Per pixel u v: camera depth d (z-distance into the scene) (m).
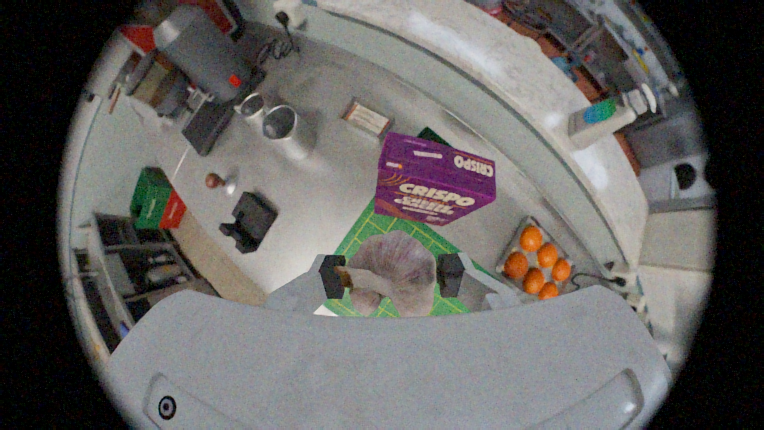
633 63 0.686
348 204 0.451
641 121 1.174
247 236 0.430
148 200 0.853
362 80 0.463
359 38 0.344
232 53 0.319
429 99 0.407
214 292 1.262
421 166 0.240
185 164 0.436
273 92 0.453
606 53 1.121
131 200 0.802
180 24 0.136
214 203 0.438
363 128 0.448
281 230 0.444
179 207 1.221
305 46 0.439
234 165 0.443
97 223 0.473
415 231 0.452
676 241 0.141
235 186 0.433
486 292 0.075
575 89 0.255
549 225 0.470
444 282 0.093
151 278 0.838
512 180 0.462
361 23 0.296
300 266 0.443
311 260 0.444
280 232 0.443
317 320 0.053
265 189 0.445
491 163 0.252
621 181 0.254
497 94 0.261
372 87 0.463
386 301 0.445
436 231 0.457
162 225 1.086
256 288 1.322
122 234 0.776
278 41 0.459
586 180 0.251
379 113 0.454
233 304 0.055
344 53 0.403
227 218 0.438
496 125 0.360
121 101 0.389
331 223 0.449
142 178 0.853
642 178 1.166
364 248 0.112
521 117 0.294
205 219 0.435
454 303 0.450
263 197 0.444
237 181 0.443
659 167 1.124
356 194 0.453
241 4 0.311
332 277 0.089
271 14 0.345
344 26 0.322
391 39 0.308
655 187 0.938
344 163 0.454
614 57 1.050
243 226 0.430
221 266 1.313
